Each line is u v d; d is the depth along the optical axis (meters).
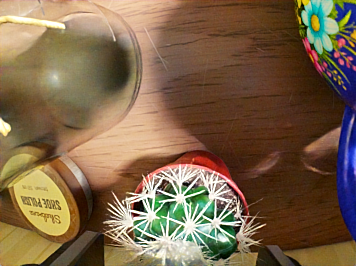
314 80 0.122
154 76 0.140
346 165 0.091
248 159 0.143
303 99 0.126
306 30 0.072
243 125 0.138
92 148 0.163
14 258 0.168
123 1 0.131
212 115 0.140
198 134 0.145
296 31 0.116
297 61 0.121
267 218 0.151
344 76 0.059
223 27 0.125
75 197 0.150
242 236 0.080
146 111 0.147
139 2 0.129
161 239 0.074
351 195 0.082
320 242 0.148
